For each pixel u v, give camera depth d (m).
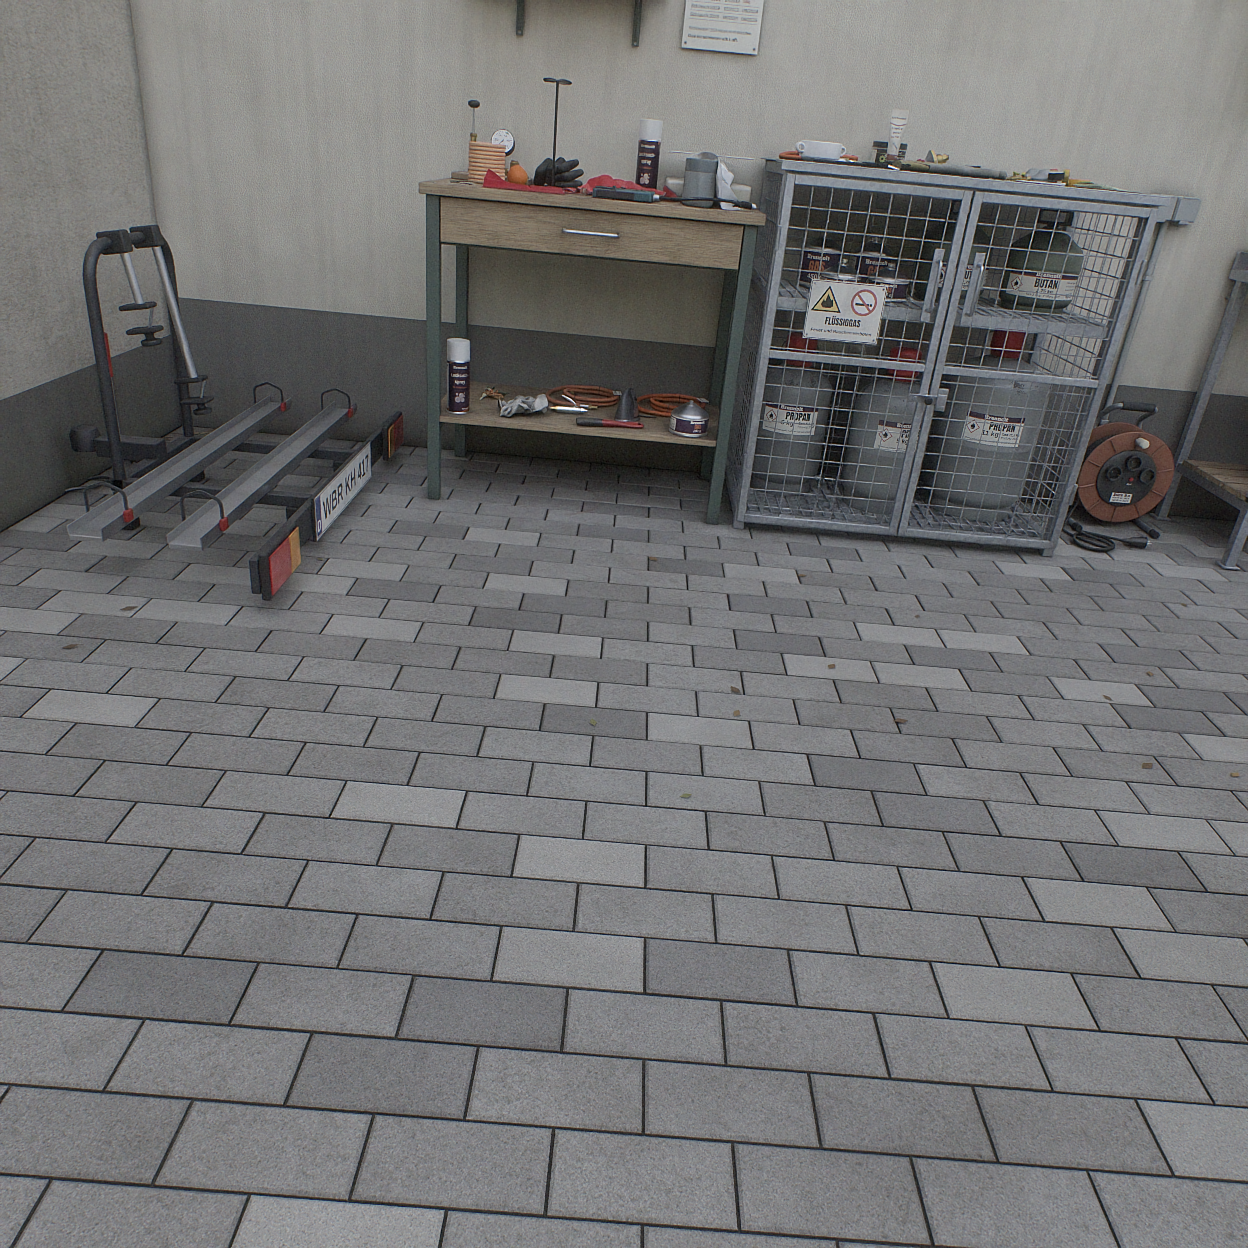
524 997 1.228
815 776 1.729
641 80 2.794
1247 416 3.182
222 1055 1.115
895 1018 1.248
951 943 1.380
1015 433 2.802
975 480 2.872
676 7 2.712
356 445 3.250
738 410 3.154
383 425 2.974
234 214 2.982
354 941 1.287
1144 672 2.217
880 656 2.175
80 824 1.446
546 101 2.824
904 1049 1.205
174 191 2.957
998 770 1.803
